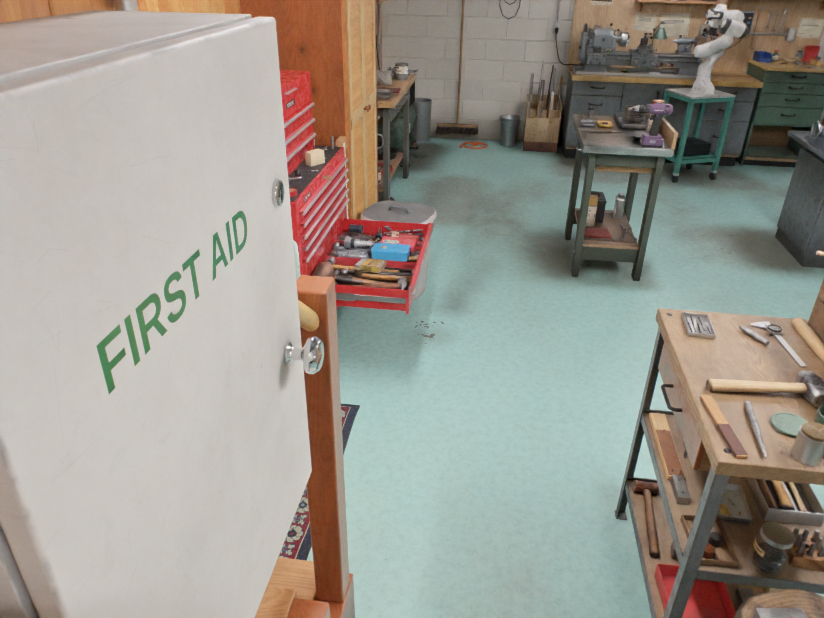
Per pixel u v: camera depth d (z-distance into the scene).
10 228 0.239
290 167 2.880
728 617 1.835
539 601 2.074
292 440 0.631
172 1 2.521
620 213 4.417
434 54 6.775
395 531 2.315
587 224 4.307
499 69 6.760
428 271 4.186
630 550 2.256
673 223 4.996
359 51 3.480
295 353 0.585
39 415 0.263
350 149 3.441
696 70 6.073
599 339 3.483
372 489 2.493
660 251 4.523
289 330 0.593
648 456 2.679
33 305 0.255
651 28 6.369
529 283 4.057
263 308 0.519
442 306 3.778
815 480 1.398
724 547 1.677
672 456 1.953
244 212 0.463
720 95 5.587
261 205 0.496
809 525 1.751
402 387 3.075
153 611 0.374
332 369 1.463
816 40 6.229
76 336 0.283
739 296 3.946
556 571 2.175
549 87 6.724
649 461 2.653
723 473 1.422
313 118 3.116
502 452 2.687
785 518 1.749
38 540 0.270
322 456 1.572
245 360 0.488
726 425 1.500
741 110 6.058
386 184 4.860
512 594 2.095
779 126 6.630
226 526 0.477
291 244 0.578
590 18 6.401
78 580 0.299
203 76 0.383
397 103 4.986
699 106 6.000
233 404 0.472
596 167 3.878
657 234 4.796
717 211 5.245
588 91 6.159
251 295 0.490
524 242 4.626
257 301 0.504
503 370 3.212
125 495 0.334
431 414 2.900
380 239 3.356
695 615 1.841
